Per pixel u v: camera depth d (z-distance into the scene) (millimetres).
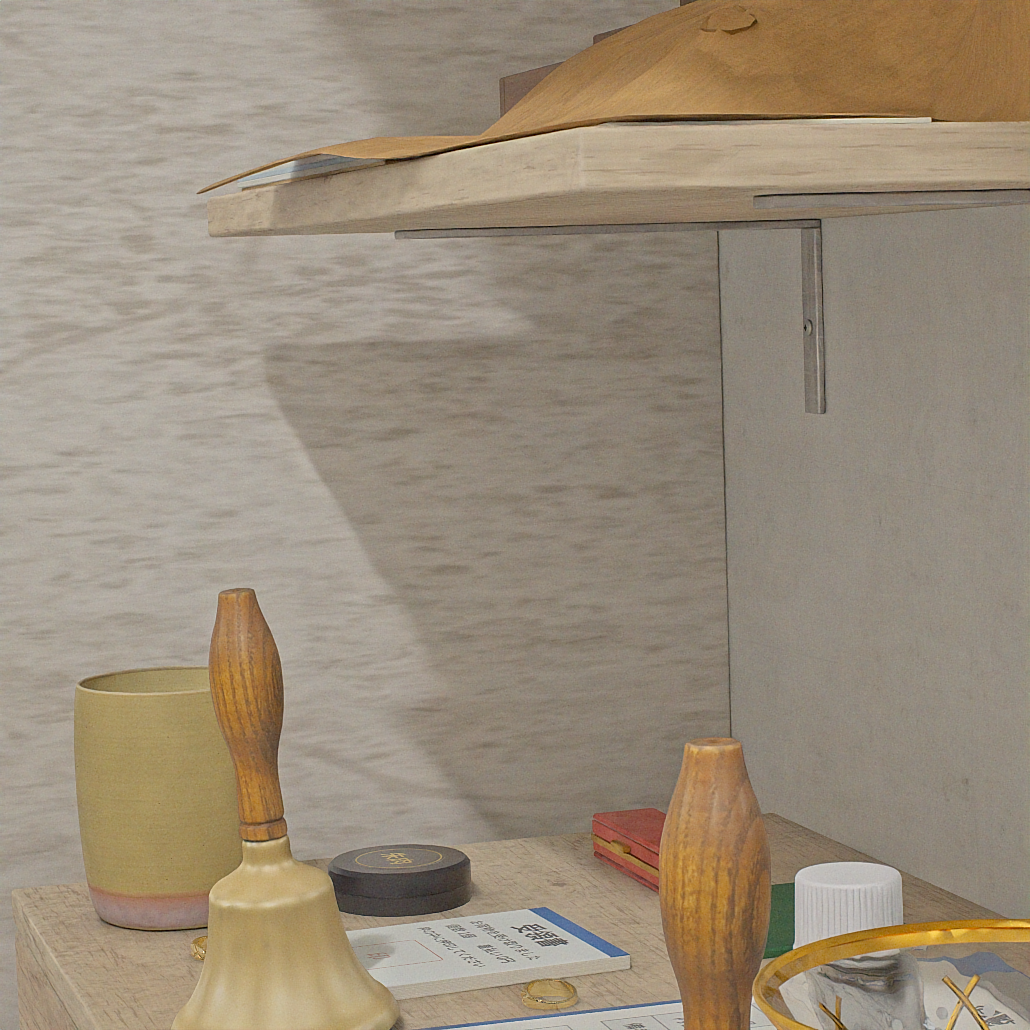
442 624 1306
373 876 1122
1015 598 1066
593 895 1148
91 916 1139
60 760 1252
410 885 1121
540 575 1320
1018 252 1046
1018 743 1070
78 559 1247
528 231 1176
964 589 1107
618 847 1179
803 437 1253
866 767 1208
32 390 1235
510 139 817
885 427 1169
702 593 1348
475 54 1289
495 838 1323
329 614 1288
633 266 1323
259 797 930
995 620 1083
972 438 1093
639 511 1334
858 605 1207
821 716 1253
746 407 1317
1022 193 805
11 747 1244
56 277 1234
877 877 764
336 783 1295
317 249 1272
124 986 1022
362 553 1291
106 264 1241
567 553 1324
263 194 1079
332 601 1288
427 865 1135
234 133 1255
